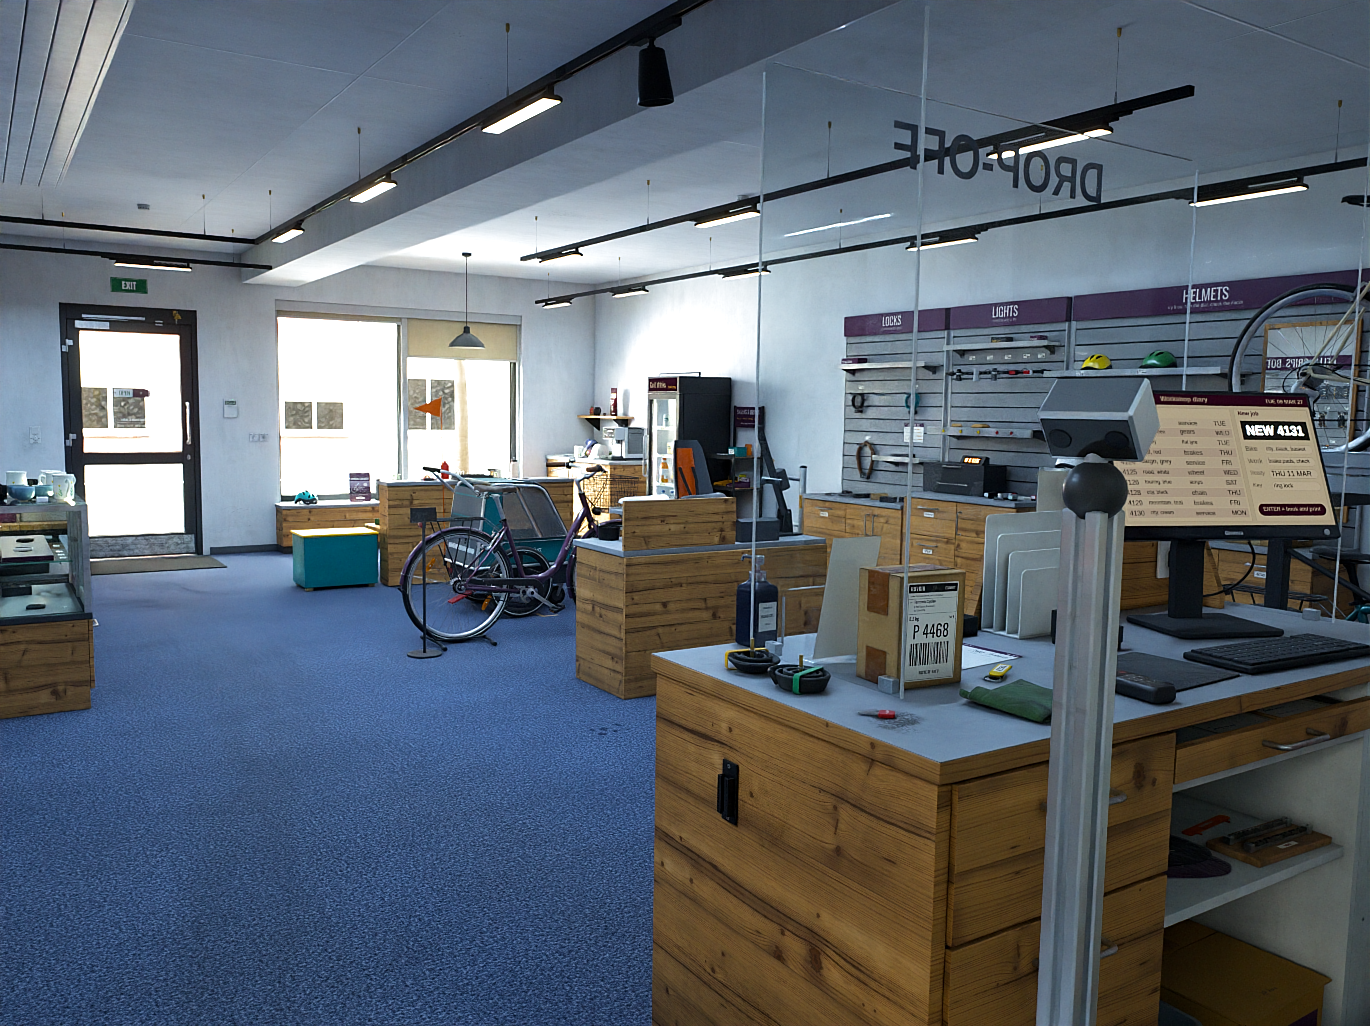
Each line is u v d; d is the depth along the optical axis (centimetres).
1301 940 201.7
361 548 866.2
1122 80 455.4
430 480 893.8
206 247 994.6
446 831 375.1
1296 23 386.5
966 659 185.3
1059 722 49.9
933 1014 135.0
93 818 381.4
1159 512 205.4
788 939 157.7
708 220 610.9
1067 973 50.1
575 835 373.4
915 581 163.4
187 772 430.3
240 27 409.0
